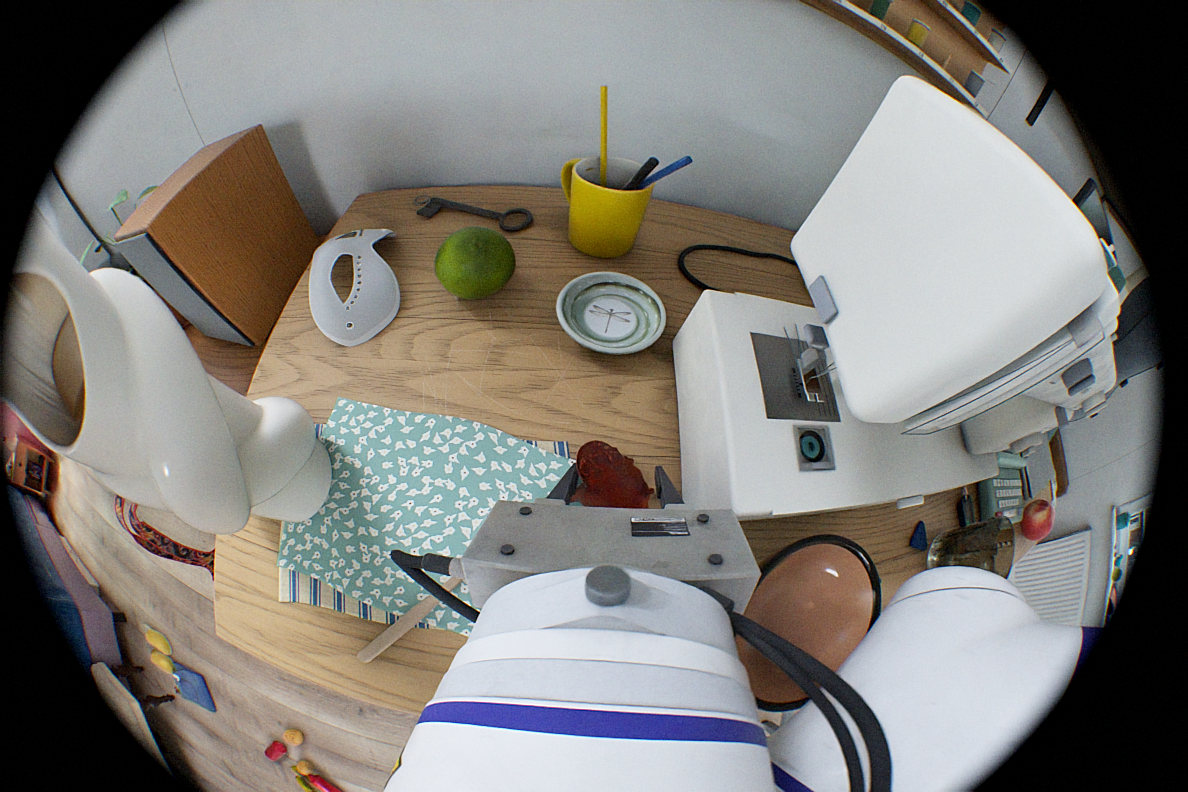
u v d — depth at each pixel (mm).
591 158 303
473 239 264
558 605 80
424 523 236
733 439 195
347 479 241
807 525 261
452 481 252
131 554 540
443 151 386
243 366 359
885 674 73
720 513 167
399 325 306
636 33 227
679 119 337
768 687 162
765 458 192
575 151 397
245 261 296
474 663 67
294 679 582
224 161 192
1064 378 56
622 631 71
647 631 71
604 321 317
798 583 213
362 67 234
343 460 245
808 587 211
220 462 112
